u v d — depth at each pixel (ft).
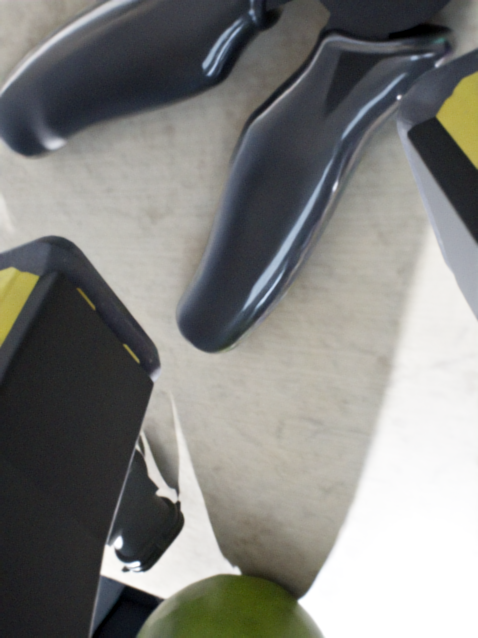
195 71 0.347
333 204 0.362
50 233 0.541
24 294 0.207
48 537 0.175
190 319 0.459
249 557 0.689
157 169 0.445
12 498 0.167
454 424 0.446
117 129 0.442
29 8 0.420
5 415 0.174
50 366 0.194
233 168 0.375
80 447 0.198
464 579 0.536
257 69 0.367
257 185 0.366
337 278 0.424
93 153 0.466
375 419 0.480
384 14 0.289
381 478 0.515
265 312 0.431
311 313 0.452
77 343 0.209
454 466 0.469
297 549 0.634
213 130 0.405
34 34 0.430
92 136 0.457
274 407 0.529
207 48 0.334
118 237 0.503
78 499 0.191
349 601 0.642
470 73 0.168
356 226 0.394
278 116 0.338
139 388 0.234
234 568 0.719
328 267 0.422
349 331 0.444
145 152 0.442
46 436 0.186
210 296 0.435
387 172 0.365
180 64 0.347
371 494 0.532
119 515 0.614
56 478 0.185
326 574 0.634
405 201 0.369
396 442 0.483
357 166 0.349
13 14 0.429
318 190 0.351
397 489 0.513
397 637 0.637
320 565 0.630
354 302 0.428
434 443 0.465
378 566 0.584
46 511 0.178
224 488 0.635
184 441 0.622
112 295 0.236
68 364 0.202
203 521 0.693
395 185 0.367
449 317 0.399
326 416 0.504
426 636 0.611
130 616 7.418
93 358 0.214
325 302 0.440
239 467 0.602
